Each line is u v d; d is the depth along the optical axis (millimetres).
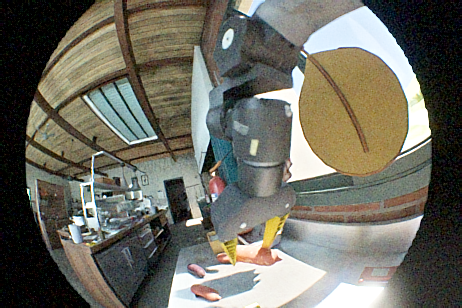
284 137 88
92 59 552
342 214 224
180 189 9398
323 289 94
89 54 441
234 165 883
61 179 2130
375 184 133
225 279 262
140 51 990
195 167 5677
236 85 100
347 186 234
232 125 114
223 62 90
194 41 1202
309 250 271
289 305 97
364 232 125
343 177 255
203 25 985
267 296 152
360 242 126
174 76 1719
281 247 365
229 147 915
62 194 1259
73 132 1087
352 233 160
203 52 1206
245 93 132
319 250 243
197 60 1248
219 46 90
